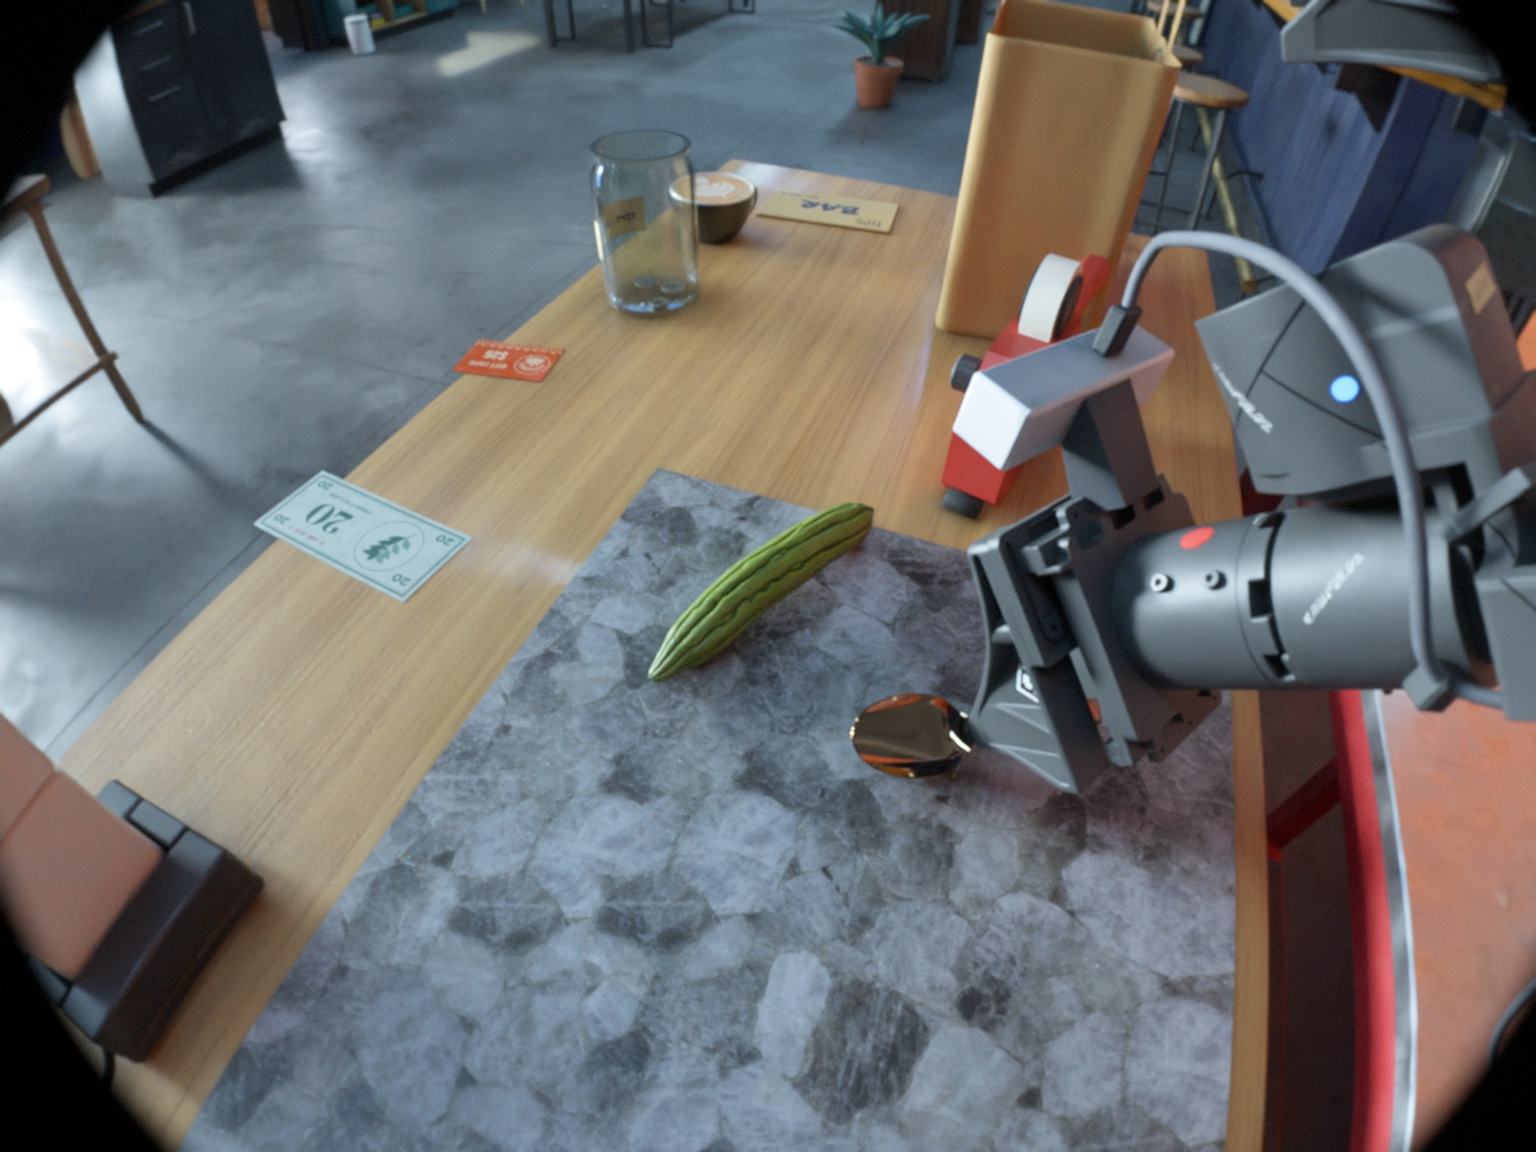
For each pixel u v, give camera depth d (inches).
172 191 135.30
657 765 15.64
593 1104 11.35
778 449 23.28
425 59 205.58
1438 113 73.60
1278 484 7.64
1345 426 6.74
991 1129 11.29
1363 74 75.85
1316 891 50.11
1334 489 7.32
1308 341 6.71
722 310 29.09
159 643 60.73
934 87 191.83
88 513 71.37
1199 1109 11.42
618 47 213.79
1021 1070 11.92
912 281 31.44
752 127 159.80
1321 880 50.67
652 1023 12.27
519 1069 11.63
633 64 198.52
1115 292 31.77
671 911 13.61
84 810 10.38
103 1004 10.03
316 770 15.24
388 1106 11.04
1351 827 15.82
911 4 183.21
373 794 14.97
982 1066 11.96
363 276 107.54
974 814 15.16
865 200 37.10
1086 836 14.89
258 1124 10.53
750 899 13.83
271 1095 10.89
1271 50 138.03
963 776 15.74
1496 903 12.79
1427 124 74.91
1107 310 30.56
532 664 17.25
